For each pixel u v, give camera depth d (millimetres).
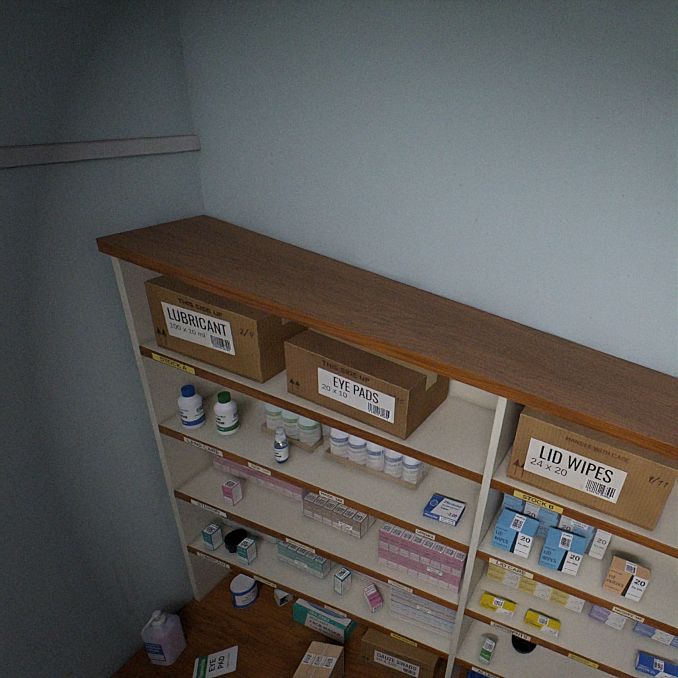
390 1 865
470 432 1088
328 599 1357
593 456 925
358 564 1232
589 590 1080
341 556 1239
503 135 919
